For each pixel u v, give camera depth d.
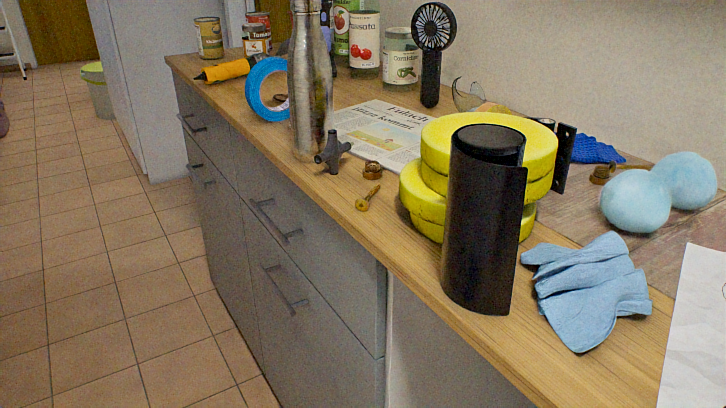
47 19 4.985
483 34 1.062
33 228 2.322
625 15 0.788
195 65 1.383
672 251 0.584
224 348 1.662
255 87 0.925
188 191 2.651
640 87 0.798
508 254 0.450
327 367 0.933
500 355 0.447
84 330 1.731
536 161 0.531
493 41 1.043
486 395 0.942
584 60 0.873
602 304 0.464
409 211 0.608
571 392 0.409
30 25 4.929
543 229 0.631
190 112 1.417
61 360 1.609
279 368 1.286
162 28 2.419
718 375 0.422
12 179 2.780
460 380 0.864
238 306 1.555
